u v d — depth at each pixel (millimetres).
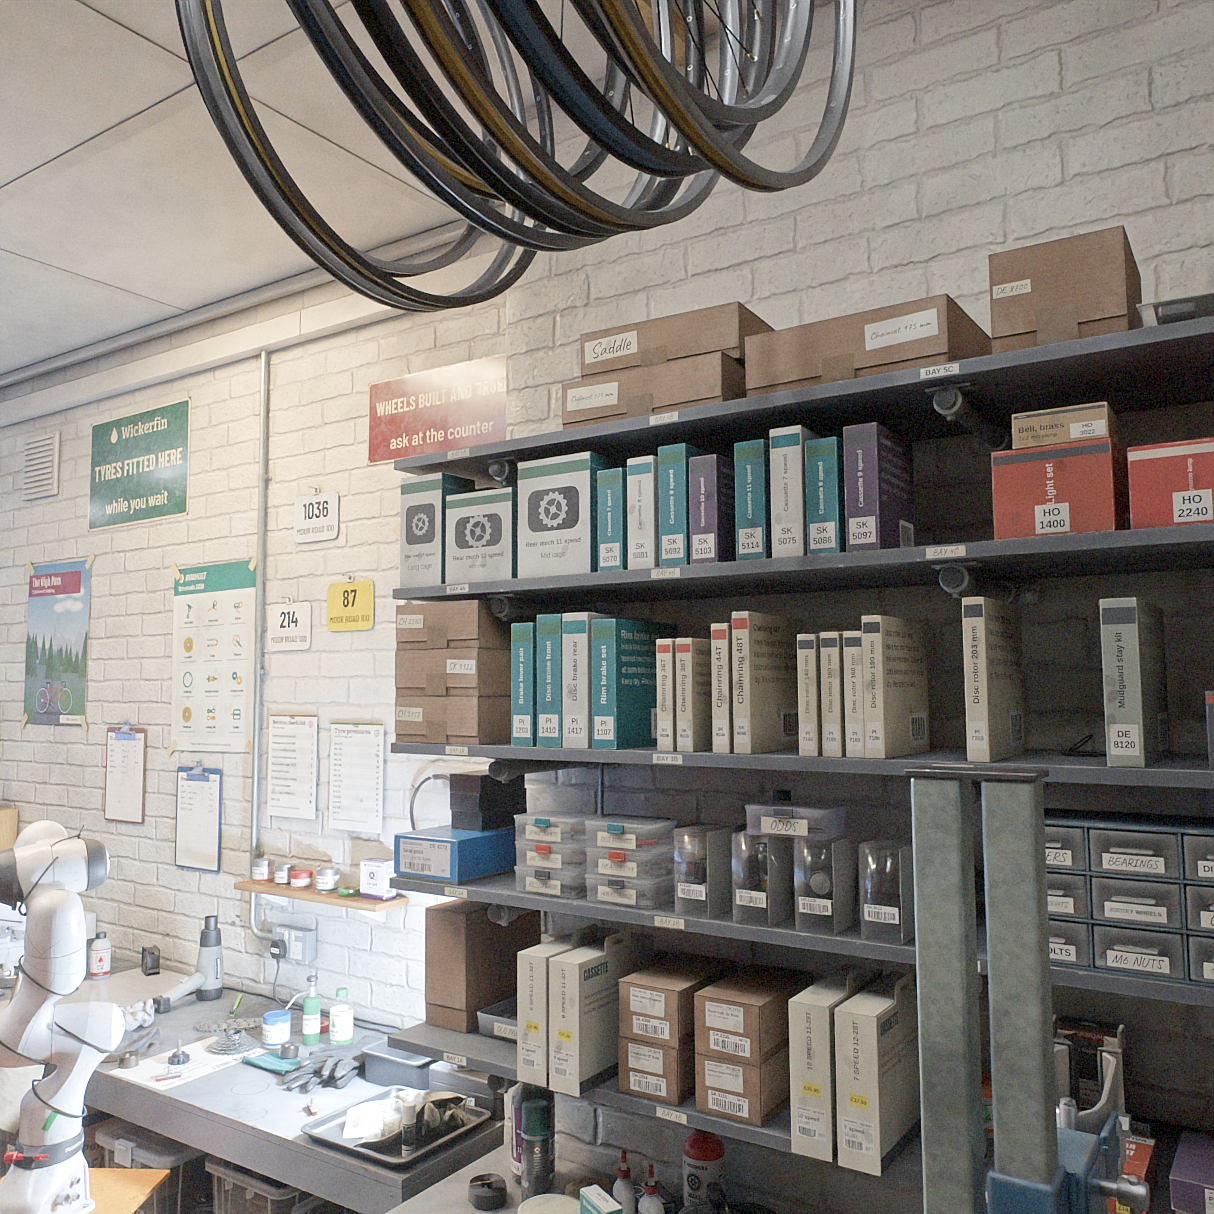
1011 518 1312
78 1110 2073
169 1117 2296
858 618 1760
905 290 1750
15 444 4111
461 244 1597
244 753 3197
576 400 1722
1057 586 1587
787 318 1870
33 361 3973
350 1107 2184
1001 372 1342
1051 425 1292
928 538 1702
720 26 1175
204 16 1155
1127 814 1326
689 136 795
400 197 2661
